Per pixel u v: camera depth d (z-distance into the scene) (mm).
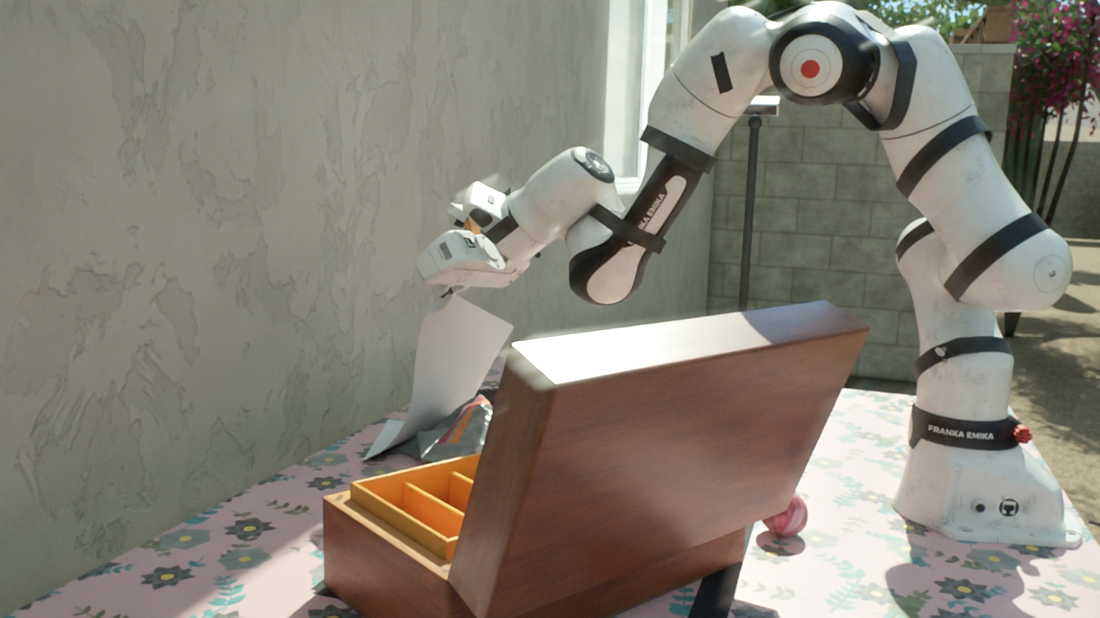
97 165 1028
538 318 2516
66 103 980
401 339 1761
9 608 964
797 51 983
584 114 2760
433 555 774
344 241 1537
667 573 915
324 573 908
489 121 2078
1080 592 954
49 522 1005
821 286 5115
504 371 643
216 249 1232
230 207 1252
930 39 1004
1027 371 5536
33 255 957
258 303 1329
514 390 636
